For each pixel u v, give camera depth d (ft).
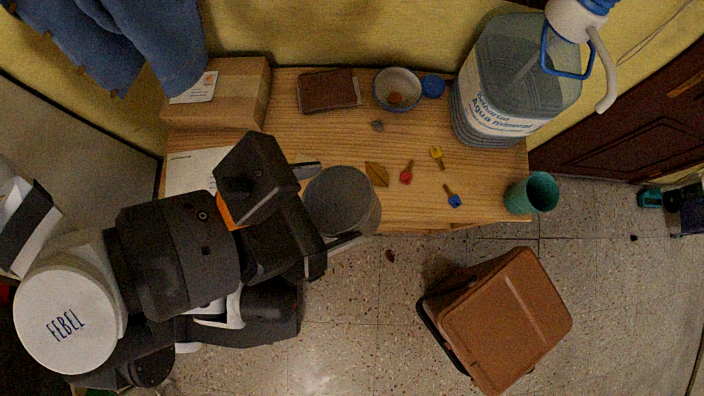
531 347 2.787
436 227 3.225
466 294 2.911
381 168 1.923
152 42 1.182
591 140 2.961
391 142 1.963
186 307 0.631
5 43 1.169
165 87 1.508
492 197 1.894
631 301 4.152
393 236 4.477
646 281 4.190
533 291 2.861
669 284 4.135
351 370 4.185
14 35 1.152
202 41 1.535
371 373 4.170
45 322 0.344
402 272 4.394
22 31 1.165
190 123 1.893
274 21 1.641
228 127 1.938
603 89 1.906
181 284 0.589
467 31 1.622
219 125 1.910
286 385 4.164
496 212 1.878
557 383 4.007
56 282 0.365
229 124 1.887
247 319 3.277
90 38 0.985
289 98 2.028
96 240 0.509
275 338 3.754
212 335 3.769
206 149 1.986
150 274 0.540
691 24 0.762
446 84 2.022
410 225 3.236
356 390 4.133
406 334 4.251
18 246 0.467
